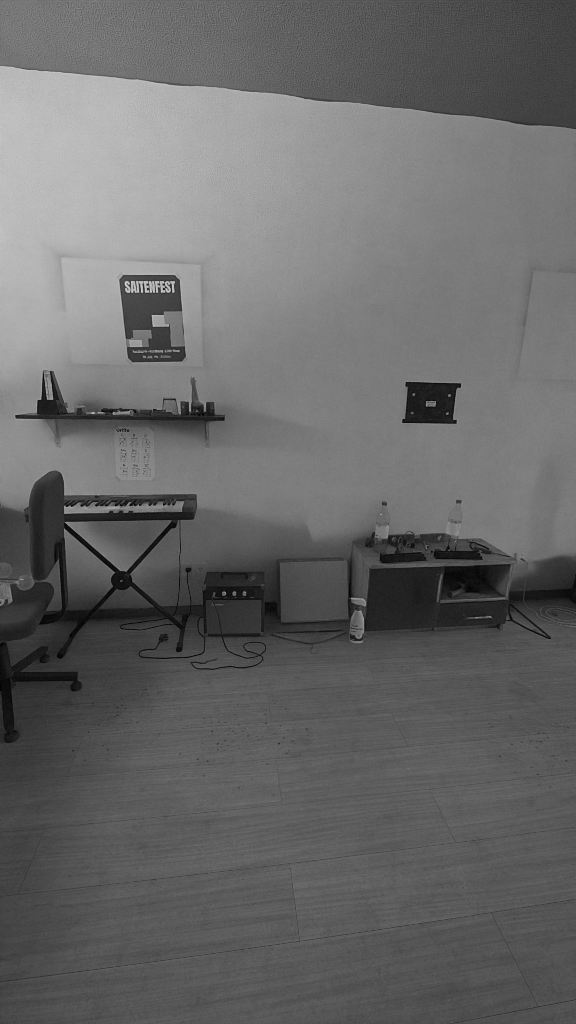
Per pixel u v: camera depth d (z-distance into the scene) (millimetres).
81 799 1468
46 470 2368
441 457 2645
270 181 2142
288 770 1602
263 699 1969
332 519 2660
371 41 1723
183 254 2178
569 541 2925
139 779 1550
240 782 1548
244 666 2201
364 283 2325
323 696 1996
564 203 2346
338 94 2044
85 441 2355
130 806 1448
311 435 2506
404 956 1072
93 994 990
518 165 2266
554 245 2398
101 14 1618
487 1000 994
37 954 1058
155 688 2025
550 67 1833
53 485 1731
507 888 1226
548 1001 992
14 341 2183
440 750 1705
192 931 1114
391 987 1014
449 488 2706
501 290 2427
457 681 2119
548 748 1723
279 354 2365
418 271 2343
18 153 1981
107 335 2231
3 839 1330
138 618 2635
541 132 2238
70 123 1976
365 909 1171
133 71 1916
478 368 2528
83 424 2331
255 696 1987
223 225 2167
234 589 2373
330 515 2652
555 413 2665
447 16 1596
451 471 2678
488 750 1709
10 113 1938
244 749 1692
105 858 1284
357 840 1354
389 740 1750
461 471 2687
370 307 2361
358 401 2489
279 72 1908
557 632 2574
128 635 2452
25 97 1929
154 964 1047
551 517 2857
